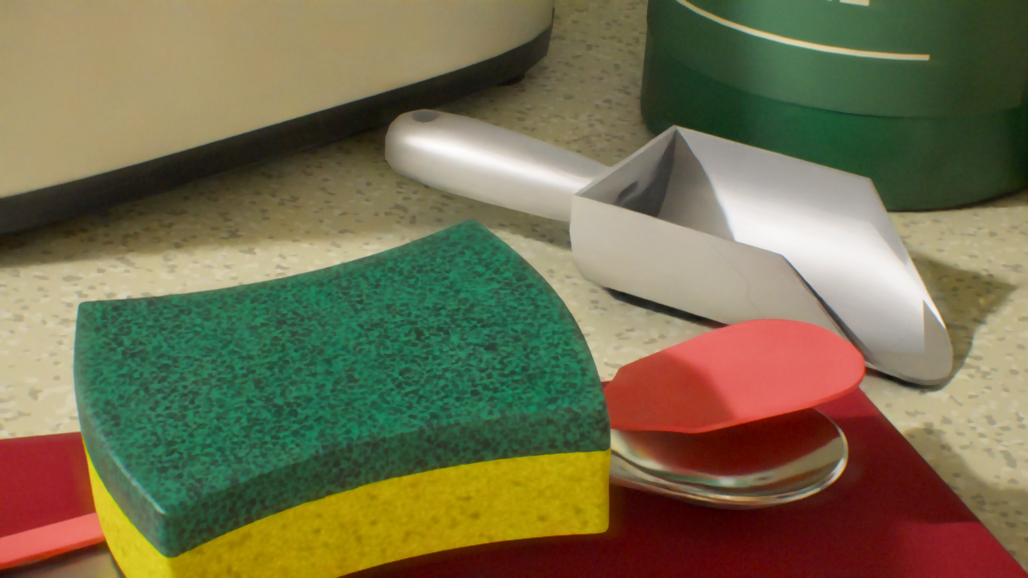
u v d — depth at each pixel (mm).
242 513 386
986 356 572
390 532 403
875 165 639
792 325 478
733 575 438
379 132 675
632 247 560
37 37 569
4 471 453
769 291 544
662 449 471
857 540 453
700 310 566
